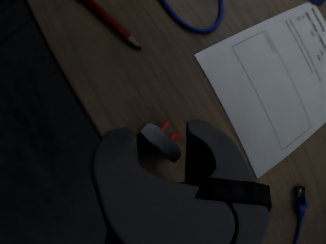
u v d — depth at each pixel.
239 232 0.074
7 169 1.065
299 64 0.241
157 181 0.103
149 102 0.225
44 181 1.086
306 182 0.240
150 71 0.226
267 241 0.234
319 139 0.243
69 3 0.220
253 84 0.234
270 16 0.241
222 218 0.082
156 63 0.227
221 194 0.091
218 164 0.112
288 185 0.238
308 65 0.242
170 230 0.078
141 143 0.224
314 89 0.242
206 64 0.230
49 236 1.076
